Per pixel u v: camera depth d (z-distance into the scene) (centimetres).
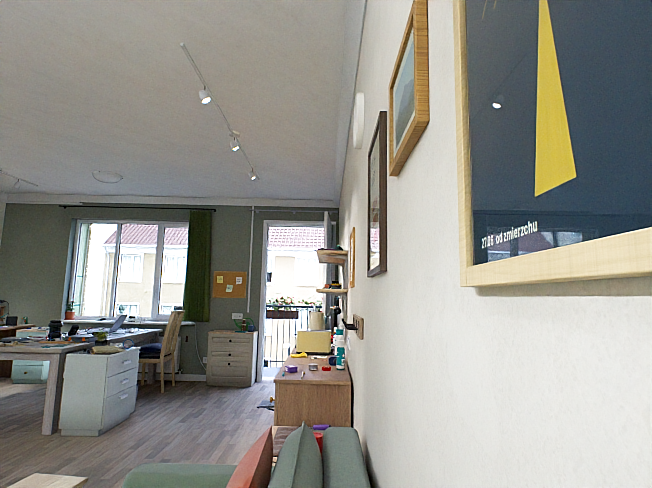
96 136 383.9
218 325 595.6
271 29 224.6
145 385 548.6
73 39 237.3
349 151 330.2
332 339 445.0
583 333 25.1
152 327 595.1
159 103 314.7
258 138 380.2
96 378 355.6
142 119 344.3
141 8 210.2
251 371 553.6
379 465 114.7
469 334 45.0
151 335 551.2
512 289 34.8
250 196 602.6
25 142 403.4
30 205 619.9
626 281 21.6
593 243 21.2
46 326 595.2
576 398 25.6
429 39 66.4
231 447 331.5
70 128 366.5
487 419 39.5
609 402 22.6
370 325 145.7
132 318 598.9
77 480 165.2
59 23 223.4
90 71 271.2
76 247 623.7
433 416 59.1
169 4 206.9
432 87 63.8
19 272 605.9
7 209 619.0
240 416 417.1
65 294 606.4
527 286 32.2
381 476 110.3
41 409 426.6
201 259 596.0
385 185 110.9
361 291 186.8
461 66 43.7
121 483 264.7
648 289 20.1
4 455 305.7
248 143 393.3
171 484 141.8
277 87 286.7
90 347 408.9
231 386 553.8
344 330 342.1
